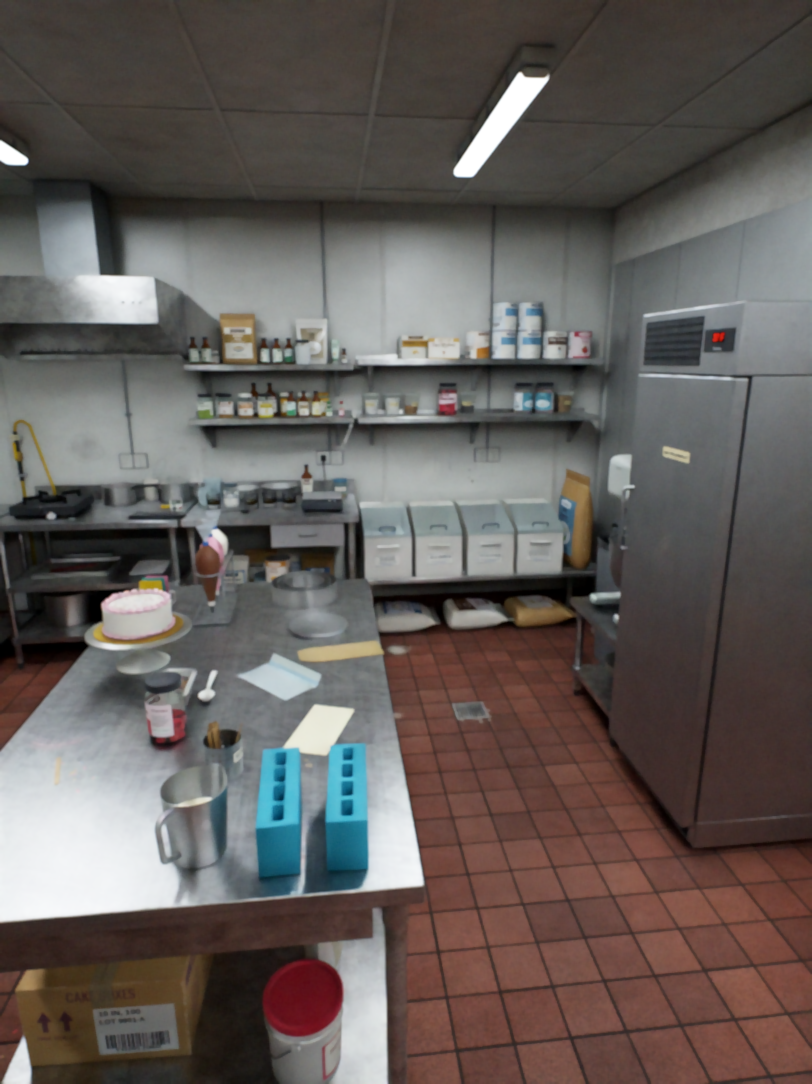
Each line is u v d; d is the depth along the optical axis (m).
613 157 3.317
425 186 3.882
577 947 2.138
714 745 2.417
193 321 4.338
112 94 2.531
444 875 2.442
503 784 2.962
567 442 4.819
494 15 1.961
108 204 4.118
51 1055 1.535
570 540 4.540
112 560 4.419
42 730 1.691
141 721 1.732
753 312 2.032
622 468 3.131
